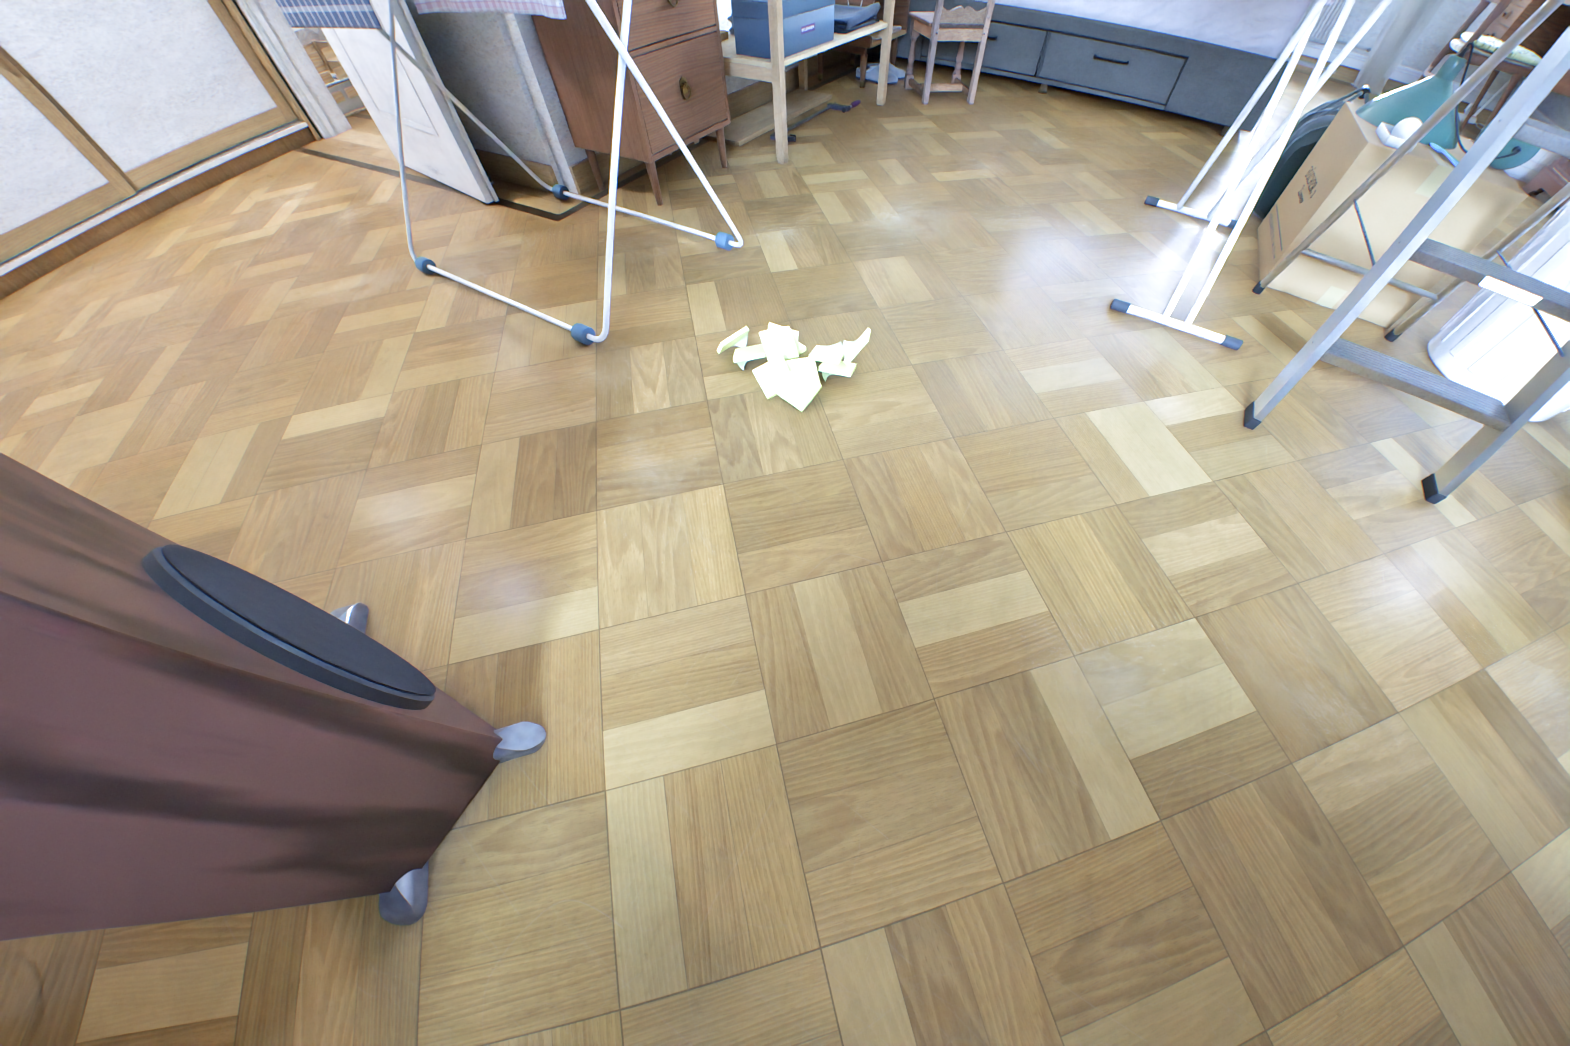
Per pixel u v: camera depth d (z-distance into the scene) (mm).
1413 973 515
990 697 704
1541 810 607
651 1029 499
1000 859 594
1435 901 555
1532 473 976
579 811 615
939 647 745
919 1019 508
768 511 878
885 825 614
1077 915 561
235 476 913
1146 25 1929
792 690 707
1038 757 660
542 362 1101
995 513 883
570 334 1159
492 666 716
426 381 1067
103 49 1355
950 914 563
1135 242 1464
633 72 829
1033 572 818
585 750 656
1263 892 570
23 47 1211
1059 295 1281
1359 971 520
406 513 867
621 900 564
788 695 703
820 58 2272
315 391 1052
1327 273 1249
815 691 706
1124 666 731
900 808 625
